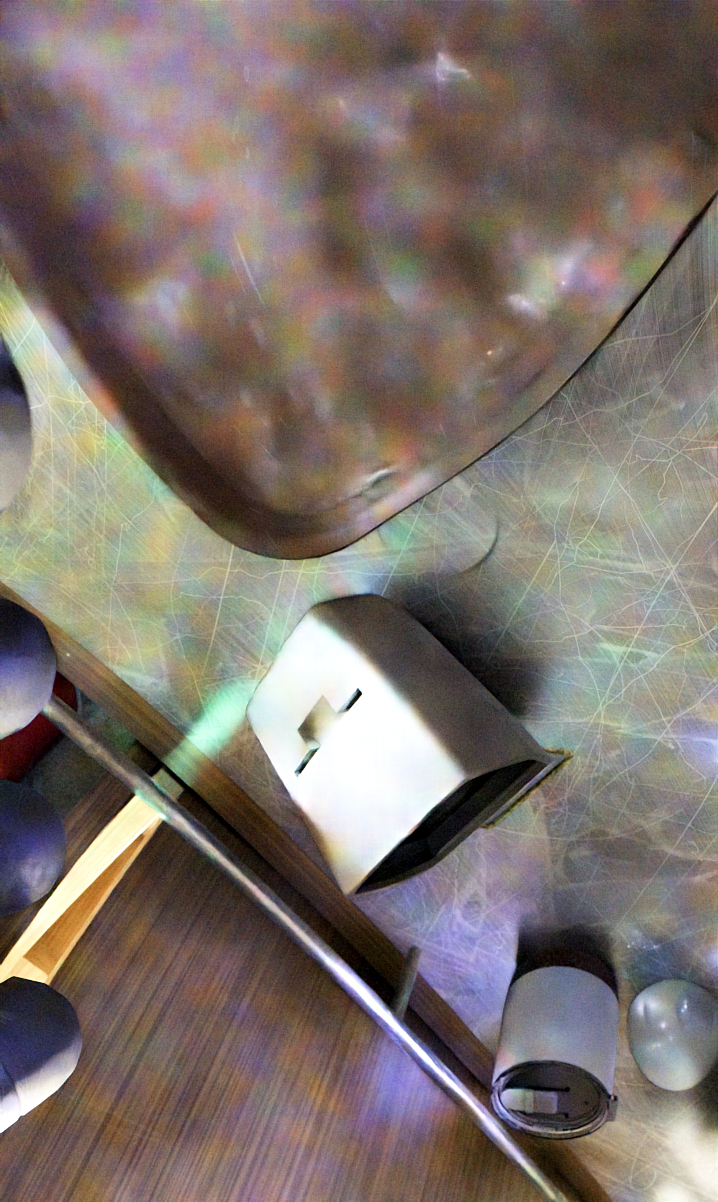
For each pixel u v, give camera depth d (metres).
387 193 0.161
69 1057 0.135
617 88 0.146
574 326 0.160
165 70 0.161
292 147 0.161
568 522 0.214
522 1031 0.393
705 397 0.171
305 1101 0.434
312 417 0.205
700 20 0.140
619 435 0.183
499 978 0.459
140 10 0.158
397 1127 0.487
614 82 0.145
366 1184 0.458
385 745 0.249
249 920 0.429
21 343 0.208
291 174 0.164
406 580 0.263
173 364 0.200
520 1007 0.406
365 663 0.240
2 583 0.310
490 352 0.175
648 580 0.221
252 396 0.204
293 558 0.252
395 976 0.493
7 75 0.171
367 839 0.276
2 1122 0.129
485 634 0.274
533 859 0.373
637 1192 0.605
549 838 0.357
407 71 0.151
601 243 0.156
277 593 0.286
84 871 0.500
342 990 0.474
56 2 0.162
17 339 0.208
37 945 0.798
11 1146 0.311
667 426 0.178
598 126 0.148
